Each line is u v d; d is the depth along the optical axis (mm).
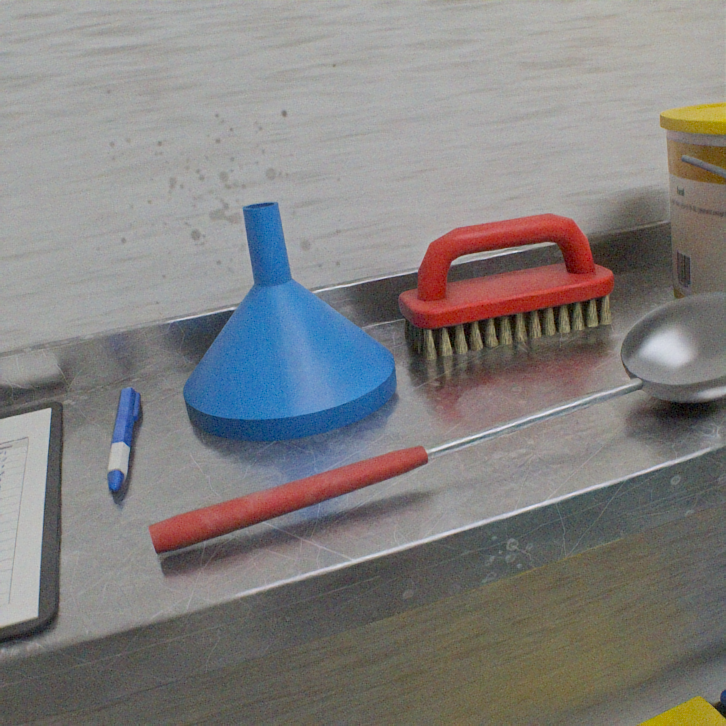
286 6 516
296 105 542
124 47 492
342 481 358
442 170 596
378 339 579
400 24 546
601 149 636
